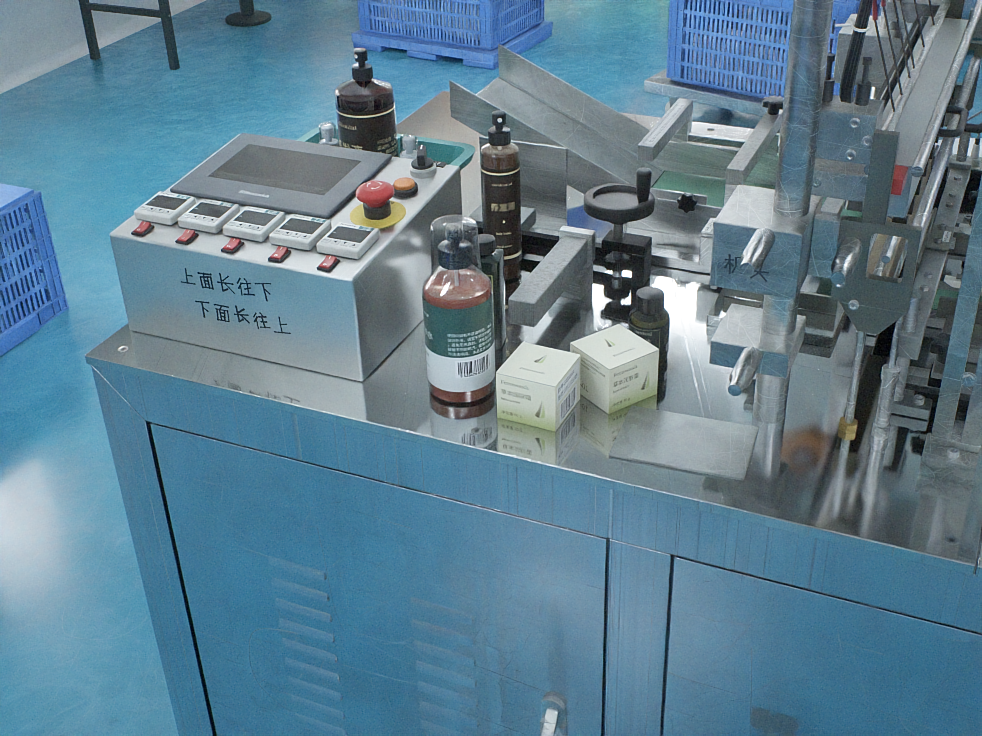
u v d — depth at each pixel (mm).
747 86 3967
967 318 1037
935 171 1183
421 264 1336
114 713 2016
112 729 1987
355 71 1480
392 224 1282
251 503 1342
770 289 1074
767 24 3799
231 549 1397
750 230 1054
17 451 2654
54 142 4196
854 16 1556
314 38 5114
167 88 4635
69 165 4018
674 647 1190
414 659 1361
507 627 1273
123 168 3983
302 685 1468
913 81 1216
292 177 1370
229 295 1277
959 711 1088
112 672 2093
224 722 1582
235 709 1556
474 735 1385
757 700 1181
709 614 1151
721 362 1131
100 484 2545
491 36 4670
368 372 1269
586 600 1207
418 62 4809
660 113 4262
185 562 1444
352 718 1464
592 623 1220
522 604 1247
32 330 3070
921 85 1231
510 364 1186
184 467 1358
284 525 1338
